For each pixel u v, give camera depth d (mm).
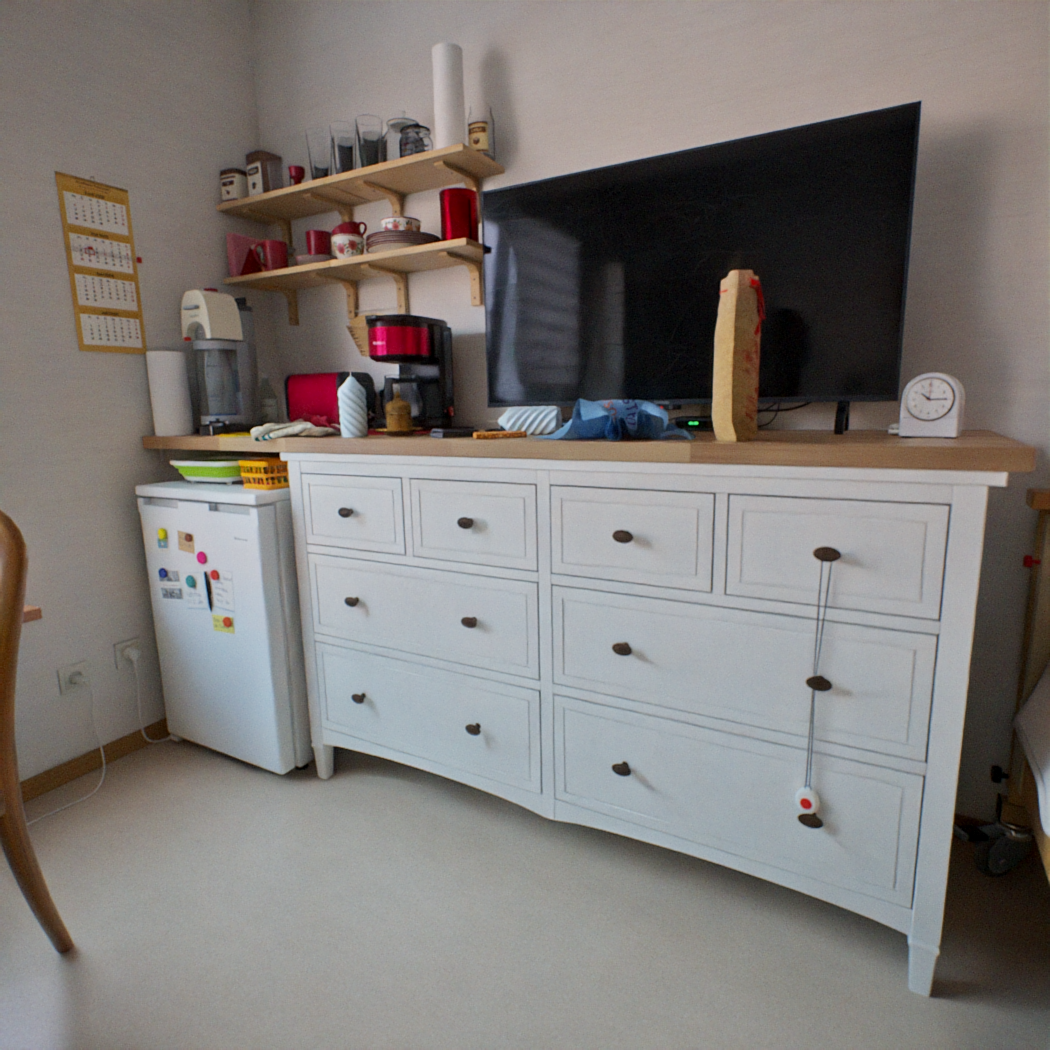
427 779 1881
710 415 1686
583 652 1392
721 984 1203
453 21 1888
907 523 1057
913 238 1439
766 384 1497
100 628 1963
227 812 1746
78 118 1818
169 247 2067
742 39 1537
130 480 2011
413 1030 1127
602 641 1365
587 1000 1177
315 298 2321
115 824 1705
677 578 1262
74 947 1316
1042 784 1074
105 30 1863
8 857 1182
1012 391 1399
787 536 1151
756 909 1378
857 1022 1125
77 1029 1141
